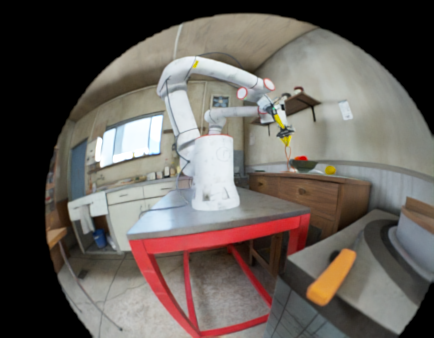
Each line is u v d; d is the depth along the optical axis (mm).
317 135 772
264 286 873
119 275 713
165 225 247
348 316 85
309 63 462
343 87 385
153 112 1216
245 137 1845
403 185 282
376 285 94
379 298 70
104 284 505
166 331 400
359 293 97
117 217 943
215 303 708
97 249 884
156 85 990
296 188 545
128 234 195
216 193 354
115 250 1013
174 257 1194
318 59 358
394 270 96
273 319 269
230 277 980
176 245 245
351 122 485
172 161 1569
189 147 407
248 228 299
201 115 1532
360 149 501
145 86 902
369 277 115
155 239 224
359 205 442
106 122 794
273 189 704
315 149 828
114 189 861
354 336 58
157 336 335
